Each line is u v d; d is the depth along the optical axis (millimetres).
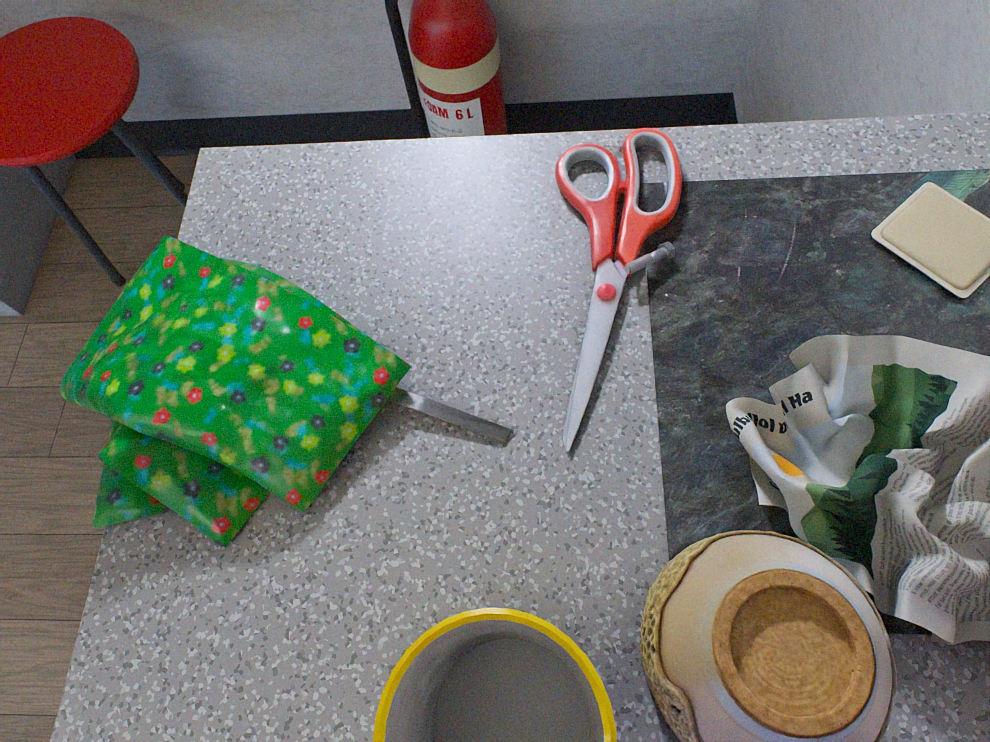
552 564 348
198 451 356
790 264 404
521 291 414
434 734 315
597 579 343
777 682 240
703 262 410
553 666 322
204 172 475
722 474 357
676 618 263
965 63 649
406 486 371
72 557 1302
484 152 460
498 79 1285
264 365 369
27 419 1430
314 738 325
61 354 1487
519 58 1415
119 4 1327
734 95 1471
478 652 328
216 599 356
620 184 427
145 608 357
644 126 1574
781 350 382
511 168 452
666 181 437
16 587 1288
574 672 299
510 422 381
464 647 308
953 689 311
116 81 1153
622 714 318
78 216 1640
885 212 412
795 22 1098
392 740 248
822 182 425
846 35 909
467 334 405
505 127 1412
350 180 460
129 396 359
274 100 1536
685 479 358
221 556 365
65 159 1677
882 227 404
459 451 376
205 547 367
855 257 402
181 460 363
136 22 1362
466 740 313
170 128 1620
